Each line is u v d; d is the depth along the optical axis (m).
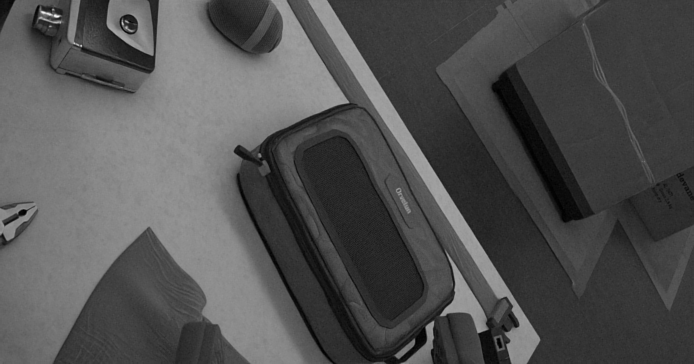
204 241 0.755
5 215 0.598
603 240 2.384
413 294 0.803
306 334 0.794
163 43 0.822
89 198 0.681
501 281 1.060
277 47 0.947
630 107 2.023
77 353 0.604
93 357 0.614
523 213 2.138
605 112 2.071
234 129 0.845
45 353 0.584
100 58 0.699
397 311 0.778
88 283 0.643
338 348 0.768
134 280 0.672
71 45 0.674
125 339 0.645
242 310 0.751
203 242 0.754
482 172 2.083
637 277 2.450
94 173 0.696
